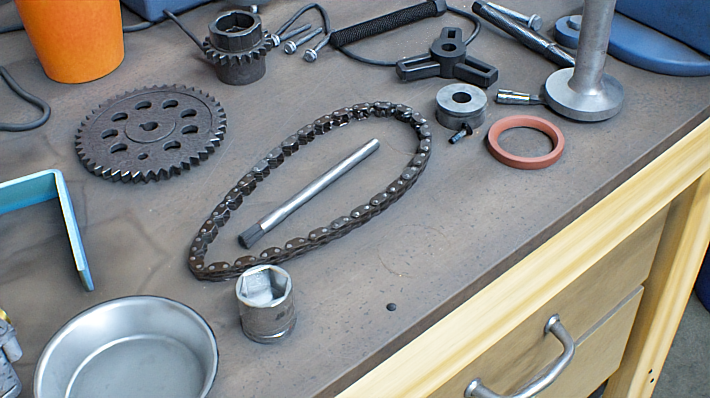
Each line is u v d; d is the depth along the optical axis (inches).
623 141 26.73
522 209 24.44
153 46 32.07
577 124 27.47
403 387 23.06
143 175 25.45
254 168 25.48
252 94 29.33
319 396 19.96
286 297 20.19
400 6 33.77
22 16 28.54
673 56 29.20
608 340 37.06
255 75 29.74
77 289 22.54
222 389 19.96
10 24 33.99
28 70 31.15
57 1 27.53
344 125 27.78
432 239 23.62
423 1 34.04
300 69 30.44
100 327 20.31
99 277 22.86
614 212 27.16
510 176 25.57
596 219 26.37
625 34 30.19
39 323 21.64
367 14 33.35
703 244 37.04
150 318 20.53
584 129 27.26
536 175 25.57
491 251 23.19
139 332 20.71
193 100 28.46
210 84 29.90
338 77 29.96
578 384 37.43
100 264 23.24
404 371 22.57
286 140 26.52
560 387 35.75
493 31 32.10
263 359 20.61
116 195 25.46
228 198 24.48
